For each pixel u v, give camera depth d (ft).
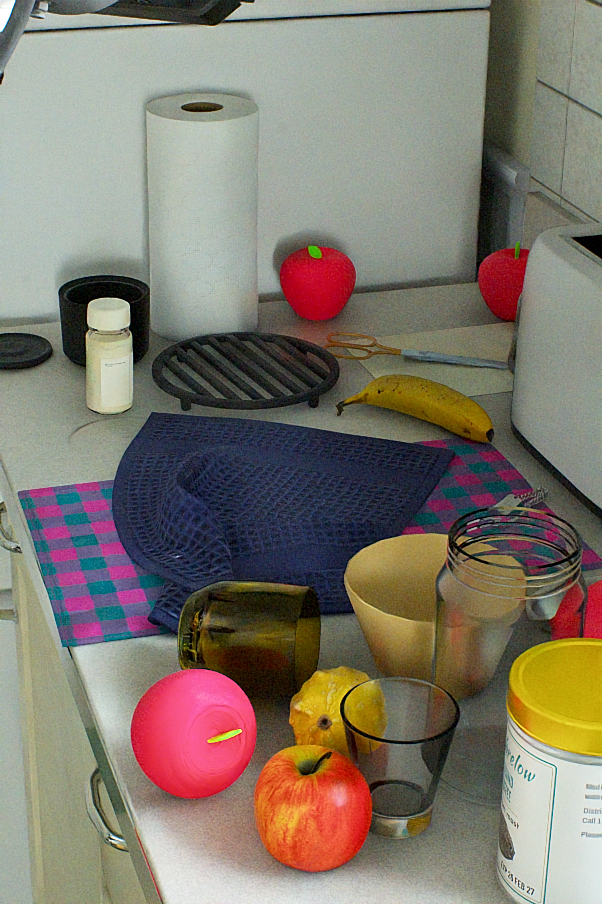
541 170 6.418
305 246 6.476
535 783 3.243
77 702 4.161
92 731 3.985
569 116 6.148
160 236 5.842
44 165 6.063
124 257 6.286
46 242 6.178
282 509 4.835
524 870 3.334
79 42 5.925
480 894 3.410
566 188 6.239
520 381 5.170
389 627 3.922
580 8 5.972
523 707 3.210
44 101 5.972
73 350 5.732
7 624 6.755
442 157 6.492
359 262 6.568
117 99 6.044
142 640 4.234
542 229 6.345
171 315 5.932
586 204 6.102
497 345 5.965
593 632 3.975
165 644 4.219
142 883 3.572
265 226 6.397
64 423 5.353
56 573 4.512
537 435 5.085
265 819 3.404
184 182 5.710
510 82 6.634
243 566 4.534
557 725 3.158
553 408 4.965
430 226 6.593
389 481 4.998
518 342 5.178
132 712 3.957
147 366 5.764
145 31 5.978
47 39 5.889
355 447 5.195
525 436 5.168
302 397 5.419
